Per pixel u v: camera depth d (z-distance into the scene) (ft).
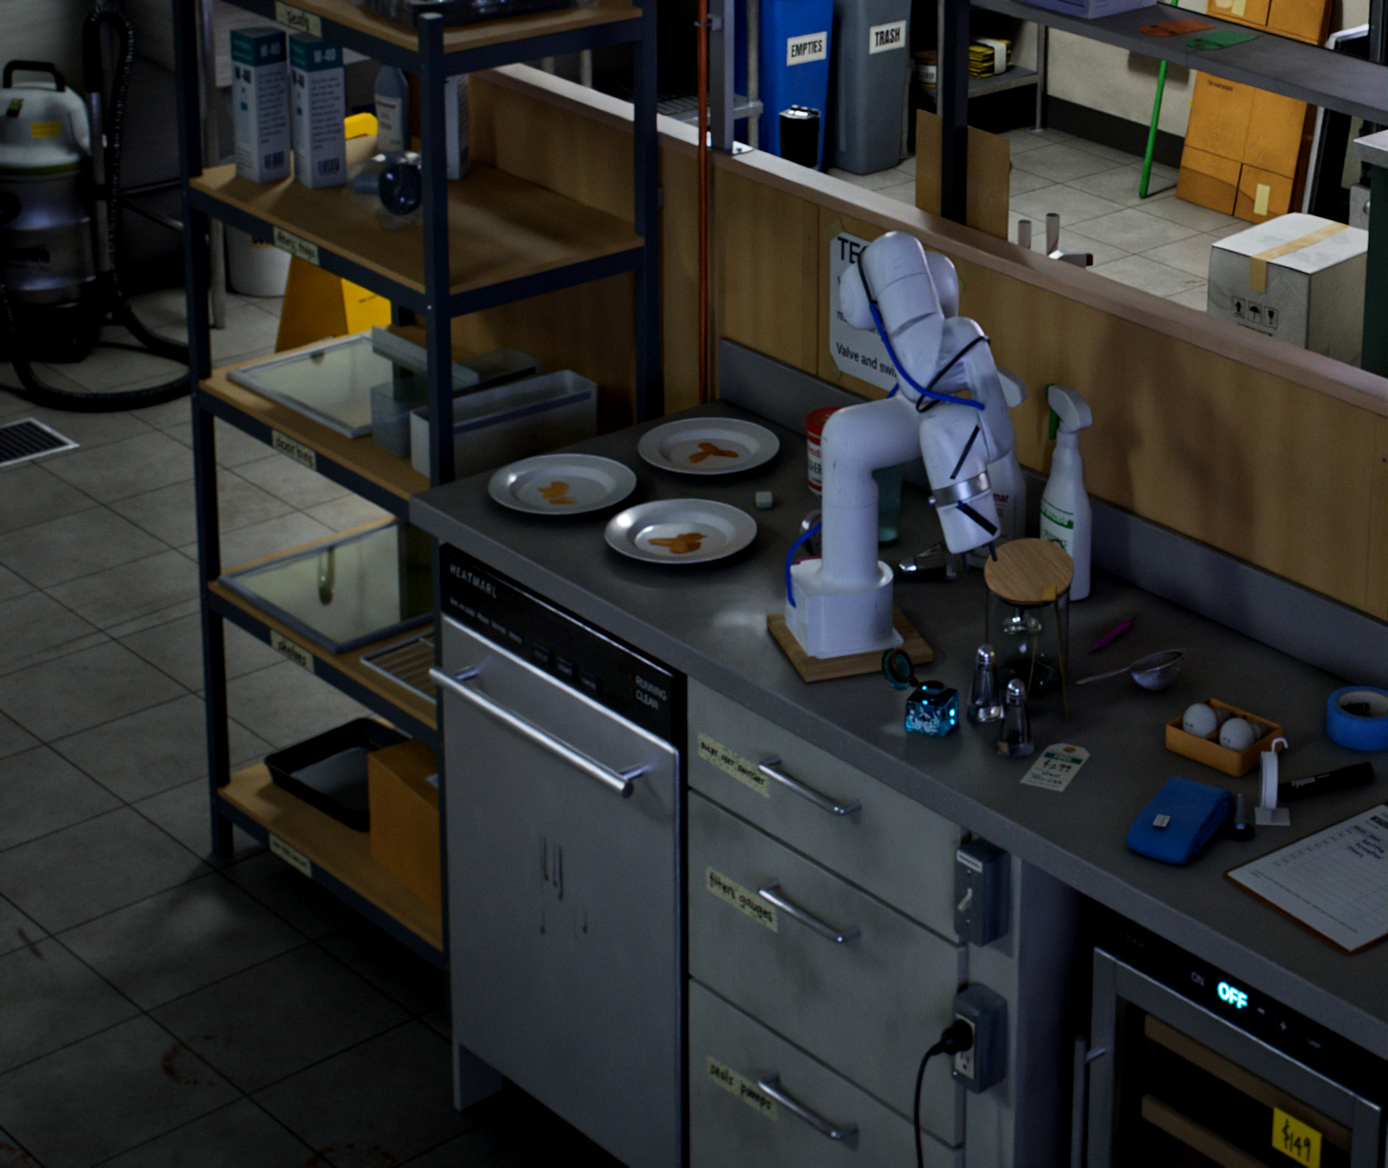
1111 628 14.092
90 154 25.730
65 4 27.389
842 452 13.418
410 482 16.357
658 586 14.263
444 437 15.936
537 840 14.941
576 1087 15.056
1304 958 11.446
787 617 13.742
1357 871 12.050
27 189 25.580
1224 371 14.014
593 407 16.959
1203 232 31.088
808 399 16.054
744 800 13.713
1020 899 12.590
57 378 25.594
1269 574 13.943
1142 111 33.425
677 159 16.633
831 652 13.531
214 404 17.520
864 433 13.446
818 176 16.047
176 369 25.936
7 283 25.782
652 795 14.189
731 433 15.994
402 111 17.653
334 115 17.221
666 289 16.893
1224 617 14.164
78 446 24.233
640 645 13.936
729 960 13.994
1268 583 13.931
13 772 19.197
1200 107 32.000
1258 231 23.611
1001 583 13.378
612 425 17.284
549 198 17.301
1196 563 14.235
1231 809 12.513
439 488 15.220
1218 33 14.694
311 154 17.173
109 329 26.762
